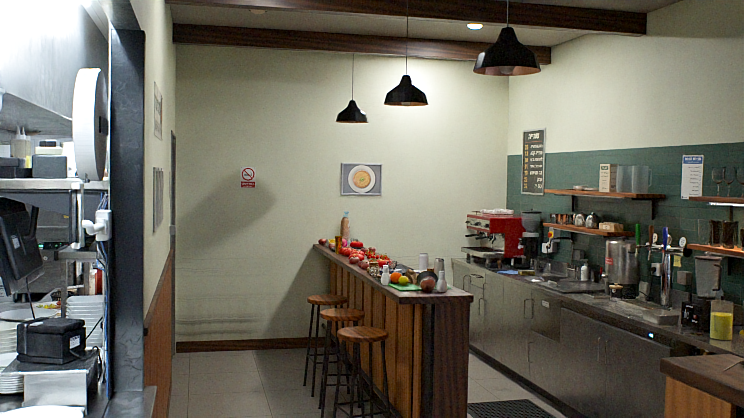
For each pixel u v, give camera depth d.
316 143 7.243
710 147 4.644
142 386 2.801
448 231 7.612
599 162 5.950
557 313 5.408
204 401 5.519
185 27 5.985
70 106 4.093
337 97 7.273
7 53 2.719
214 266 7.057
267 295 7.192
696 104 4.778
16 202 3.359
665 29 5.101
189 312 7.019
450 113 7.562
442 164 7.565
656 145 5.202
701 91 4.730
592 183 6.055
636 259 5.153
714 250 4.260
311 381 6.114
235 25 6.033
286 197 7.195
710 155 4.644
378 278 4.782
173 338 6.899
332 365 6.643
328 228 7.308
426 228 7.554
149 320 3.008
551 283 5.747
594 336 4.871
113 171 2.742
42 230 9.440
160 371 4.131
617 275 5.165
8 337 2.973
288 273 7.232
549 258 6.791
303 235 7.251
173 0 4.522
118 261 2.760
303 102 7.194
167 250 5.336
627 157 5.558
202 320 7.052
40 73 3.299
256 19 5.788
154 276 3.726
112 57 2.723
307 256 7.270
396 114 7.425
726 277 4.492
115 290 2.762
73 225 2.287
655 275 5.204
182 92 6.916
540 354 5.670
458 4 4.965
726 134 4.500
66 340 2.545
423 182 7.524
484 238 7.492
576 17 5.180
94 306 3.349
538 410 5.399
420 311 4.366
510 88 7.664
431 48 6.494
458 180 7.614
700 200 4.385
